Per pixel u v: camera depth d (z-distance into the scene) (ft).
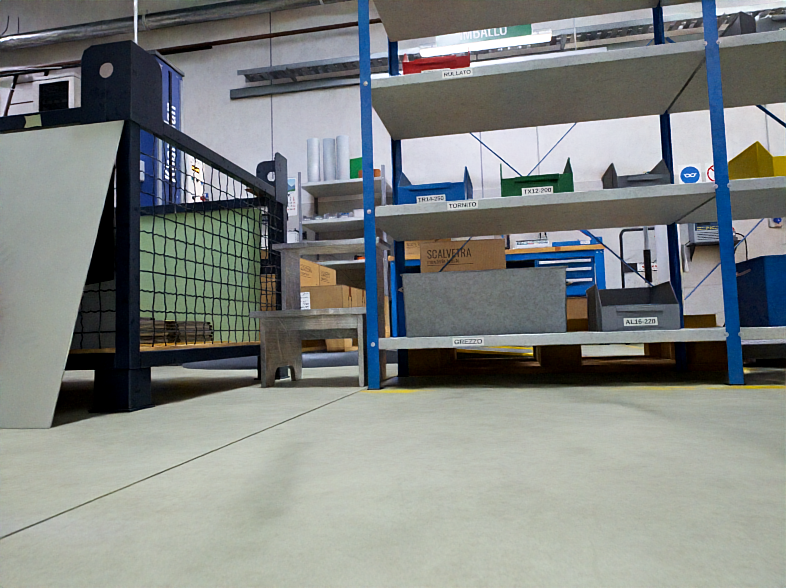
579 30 19.181
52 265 4.176
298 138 21.809
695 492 1.861
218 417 3.978
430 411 3.944
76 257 4.159
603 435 2.881
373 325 5.627
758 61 5.474
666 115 6.690
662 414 3.493
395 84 5.759
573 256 17.122
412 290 5.895
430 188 5.822
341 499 1.908
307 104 21.828
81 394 6.072
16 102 24.419
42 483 2.256
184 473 2.349
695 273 18.787
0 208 4.482
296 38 22.095
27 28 24.559
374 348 5.610
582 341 5.251
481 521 1.645
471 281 5.797
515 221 6.190
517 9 6.822
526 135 20.146
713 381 5.372
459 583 1.246
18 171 4.590
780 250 18.343
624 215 6.046
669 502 1.766
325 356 9.810
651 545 1.426
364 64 5.823
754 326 5.634
